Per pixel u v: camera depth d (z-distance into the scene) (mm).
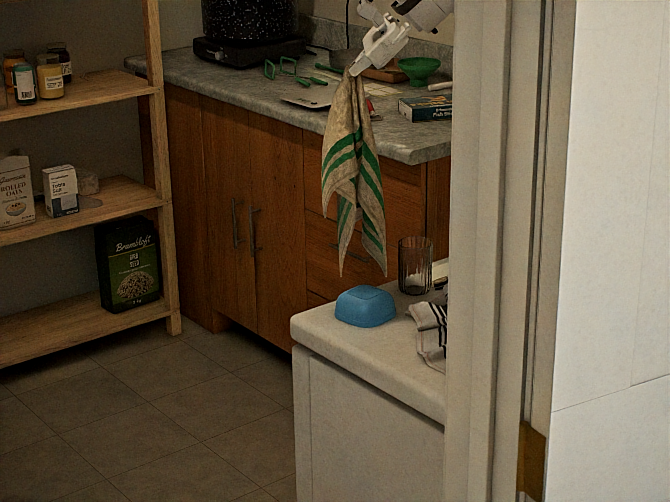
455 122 1283
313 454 2153
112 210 3683
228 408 3487
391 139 2935
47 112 3423
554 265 1209
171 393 3580
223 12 3661
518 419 1322
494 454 1372
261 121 3399
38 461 3223
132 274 3888
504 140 1223
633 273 1256
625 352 1292
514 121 1210
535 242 1237
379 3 3733
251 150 3482
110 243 3803
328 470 2124
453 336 1378
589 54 1125
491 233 1265
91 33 3808
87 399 3552
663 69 1181
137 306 3947
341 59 3651
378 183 2075
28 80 3407
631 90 1167
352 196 2056
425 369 1897
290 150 3316
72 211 3654
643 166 1210
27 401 3545
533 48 1163
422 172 2885
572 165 1162
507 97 1206
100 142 3948
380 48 1947
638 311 1283
